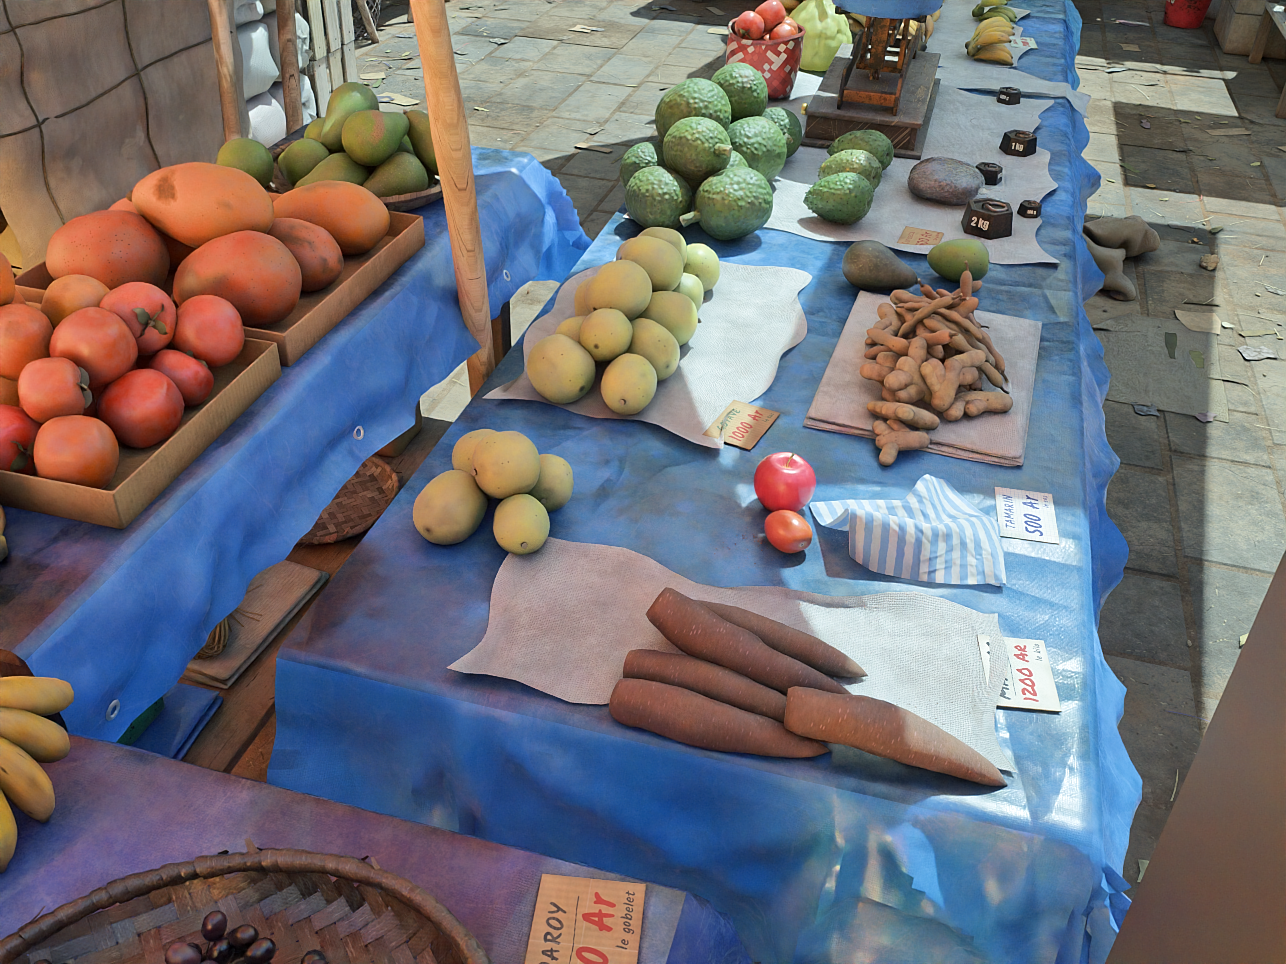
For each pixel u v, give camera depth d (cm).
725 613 130.3
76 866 90.5
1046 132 280.9
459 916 88.1
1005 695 128.1
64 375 120.2
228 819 94.6
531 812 127.5
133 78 304.7
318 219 164.1
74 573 112.6
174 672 120.5
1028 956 120.4
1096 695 130.5
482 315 175.8
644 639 133.8
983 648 134.1
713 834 124.7
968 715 125.9
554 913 88.1
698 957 88.8
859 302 201.8
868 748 116.7
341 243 165.2
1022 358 187.6
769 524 146.7
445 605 137.8
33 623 106.8
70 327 123.4
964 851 117.3
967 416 173.0
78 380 121.6
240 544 130.3
